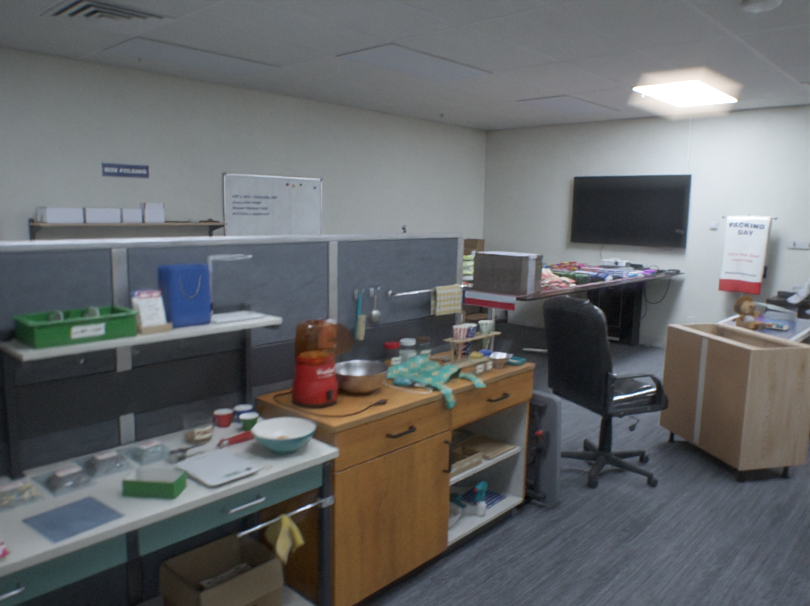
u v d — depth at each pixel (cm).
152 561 226.0
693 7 343.2
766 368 359.8
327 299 273.3
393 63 489.2
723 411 379.4
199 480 186.8
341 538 227.5
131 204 537.3
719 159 688.9
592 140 786.8
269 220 640.1
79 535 154.0
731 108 664.6
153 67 521.3
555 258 837.5
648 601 256.6
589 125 787.6
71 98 493.1
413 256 310.9
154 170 548.7
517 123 816.2
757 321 463.5
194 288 207.6
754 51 431.5
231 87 593.9
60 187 494.6
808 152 631.4
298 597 227.6
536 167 844.1
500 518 319.7
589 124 787.5
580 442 434.7
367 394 256.6
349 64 499.6
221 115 589.7
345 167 708.4
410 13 366.2
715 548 298.4
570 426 467.0
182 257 221.8
